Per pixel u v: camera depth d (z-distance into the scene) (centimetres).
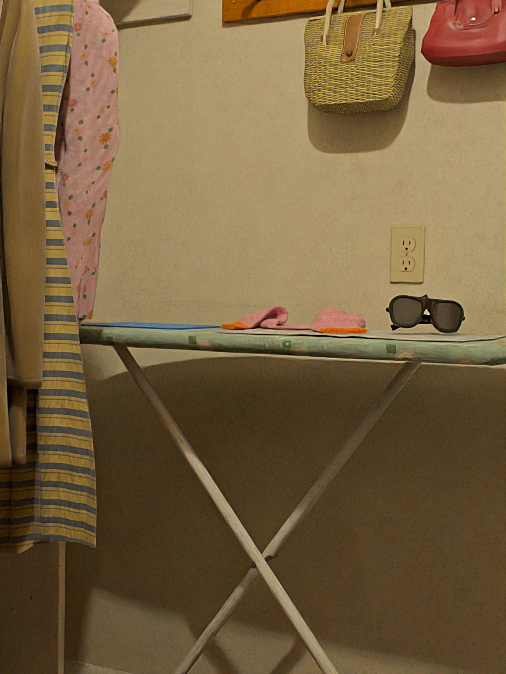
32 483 161.8
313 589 210.3
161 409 193.3
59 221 157.5
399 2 197.3
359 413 204.1
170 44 221.7
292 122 208.7
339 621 207.8
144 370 227.9
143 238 226.7
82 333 186.6
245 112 213.7
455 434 195.1
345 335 169.7
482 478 193.0
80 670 237.8
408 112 197.2
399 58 188.1
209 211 218.6
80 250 165.0
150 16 221.5
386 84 188.3
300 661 212.3
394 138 198.7
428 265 196.4
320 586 209.5
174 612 226.4
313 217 207.3
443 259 195.0
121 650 233.4
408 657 201.2
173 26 221.1
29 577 188.1
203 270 219.8
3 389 145.3
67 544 239.7
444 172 194.3
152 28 223.7
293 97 208.4
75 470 158.1
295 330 187.1
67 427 158.2
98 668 235.7
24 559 188.5
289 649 213.3
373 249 201.5
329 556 208.3
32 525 162.0
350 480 205.5
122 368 230.6
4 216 142.4
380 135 200.0
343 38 194.1
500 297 190.1
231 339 169.8
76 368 157.7
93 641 237.1
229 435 218.3
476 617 194.5
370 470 203.5
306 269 208.4
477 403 192.9
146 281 226.8
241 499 217.4
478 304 192.1
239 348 169.4
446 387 195.6
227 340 170.1
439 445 196.6
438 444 196.7
